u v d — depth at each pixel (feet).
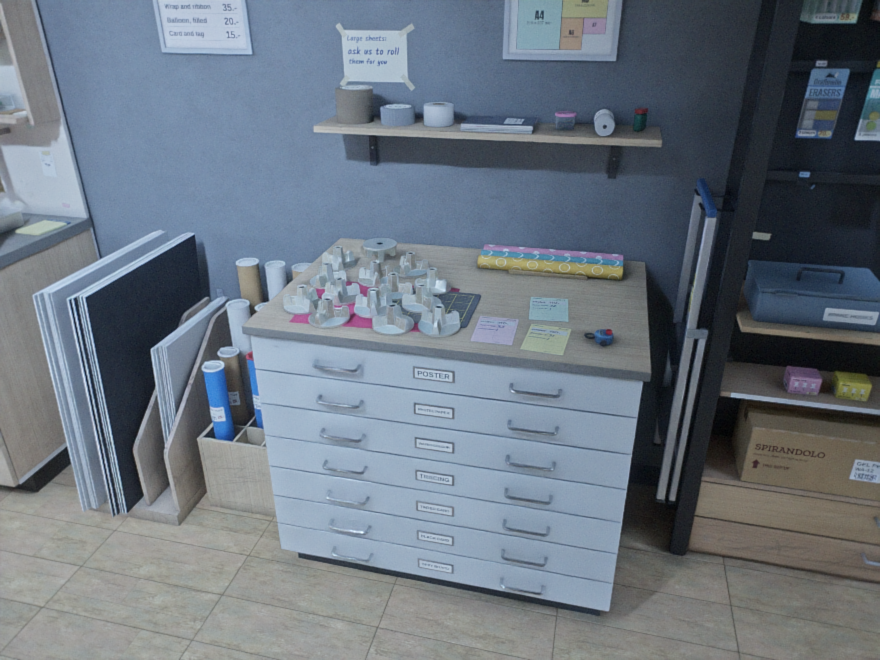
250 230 8.312
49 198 8.701
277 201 8.048
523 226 7.449
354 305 6.294
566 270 6.823
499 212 7.446
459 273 6.974
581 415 5.540
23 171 8.615
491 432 5.831
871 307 5.652
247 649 6.464
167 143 8.066
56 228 8.316
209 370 7.446
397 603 6.923
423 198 7.588
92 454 7.714
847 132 5.995
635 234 7.191
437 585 7.124
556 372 5.421
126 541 7.726
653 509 8.129
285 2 7.022
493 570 6.532
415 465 6.196
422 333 5.784
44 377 8.303
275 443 6.497
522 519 6.169
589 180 7.061
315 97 7.383
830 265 6.514
